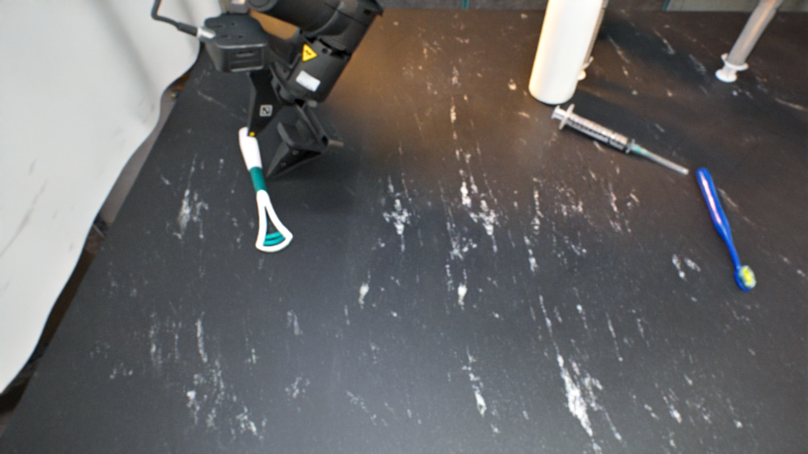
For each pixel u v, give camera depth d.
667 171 0.534
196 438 0.369
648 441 0.363
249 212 0.506
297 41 0.440
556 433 0.368
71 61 0.463
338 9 0.397
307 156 0.498
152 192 0.525
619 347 0.409
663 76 0.641
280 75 0.457
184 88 0.638
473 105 0.609
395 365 0.402
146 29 0.586
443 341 0.415
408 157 0.553
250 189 0.526
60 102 0.452
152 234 0.490
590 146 0.560
